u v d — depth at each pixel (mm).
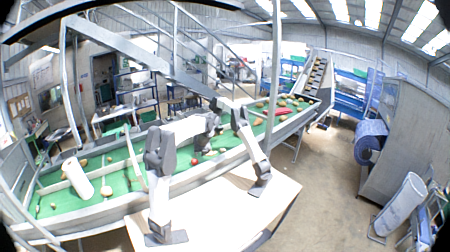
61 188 423
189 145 1093
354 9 3809
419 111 377
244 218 564
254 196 681
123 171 764
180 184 706
